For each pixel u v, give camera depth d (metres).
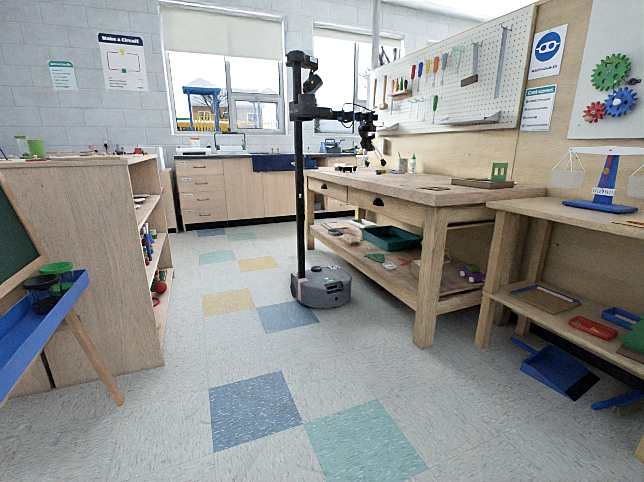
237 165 3.616
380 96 2.619
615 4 1.128
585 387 1.252
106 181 1.121
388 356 1.461
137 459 0.967
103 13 3.233
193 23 3.617
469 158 1.884
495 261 1.373
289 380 1.310
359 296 2.054
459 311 1.861
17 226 0.889
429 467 0.945
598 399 1.193
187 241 3.262
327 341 1.577
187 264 2.618
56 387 1.245
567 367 1.368
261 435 1.056
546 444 1.013
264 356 1.462
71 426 1.079
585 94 1.259
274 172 3.800
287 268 2.531
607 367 1.324
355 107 4.708
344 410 1.159
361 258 2.033
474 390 1.250
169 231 3.562
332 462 0.963
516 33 1.491
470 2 4.272
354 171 2.334
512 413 1.137
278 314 1.833
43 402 1.180
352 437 1.049
